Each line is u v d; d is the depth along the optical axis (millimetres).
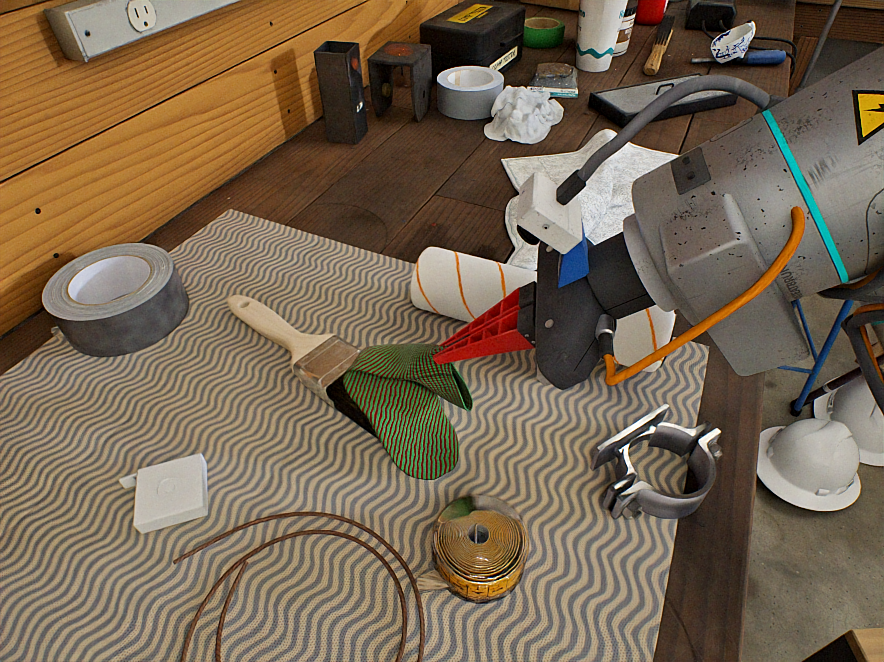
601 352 313
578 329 321
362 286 622
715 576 390
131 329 537
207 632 368
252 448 471
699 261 248
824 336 1874
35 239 577
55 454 470
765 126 265
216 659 354
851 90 242
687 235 259
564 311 333
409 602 378
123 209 660
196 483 431
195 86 701
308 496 438
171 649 361
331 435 479
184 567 399
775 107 272
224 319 587
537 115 892
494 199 752
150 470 440
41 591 389
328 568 397
